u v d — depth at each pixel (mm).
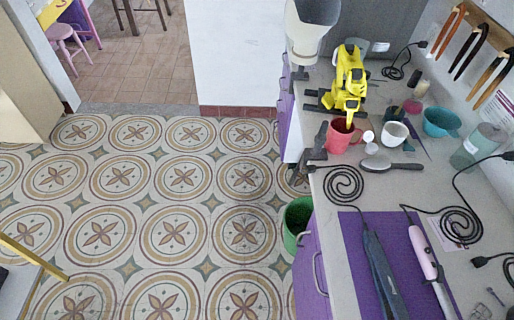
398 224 793
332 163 923
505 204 866
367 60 1338
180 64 2633
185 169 1876
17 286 1151
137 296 1377
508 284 709
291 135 1666
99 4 3295
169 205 1700
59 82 1961
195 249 1541
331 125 933
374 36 1243
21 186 1719
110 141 1988
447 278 709
